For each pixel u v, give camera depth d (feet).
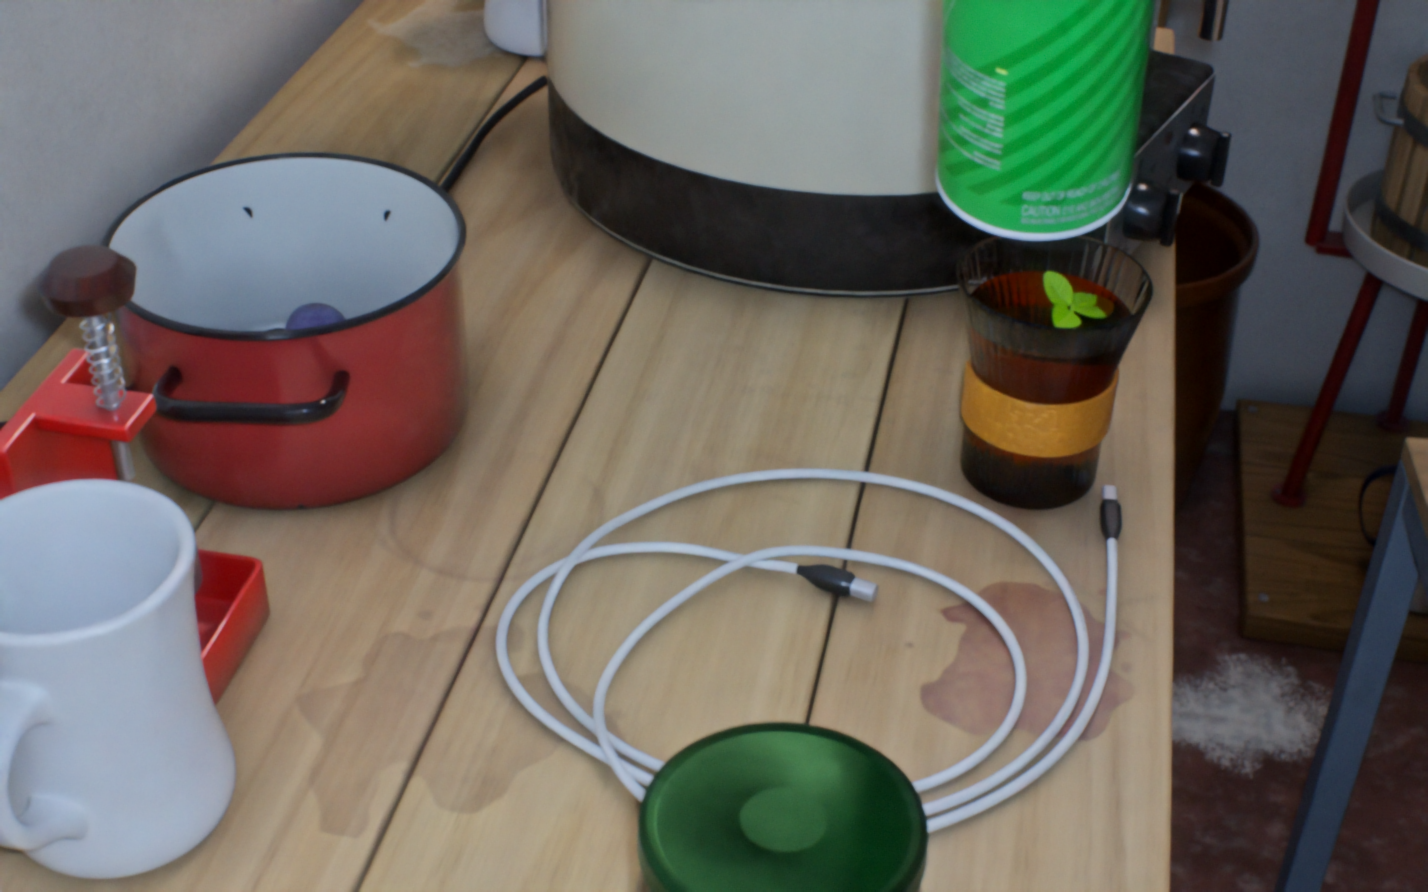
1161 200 3.249
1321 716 6.602
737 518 2.781
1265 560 7.118
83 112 3.311
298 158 2.973
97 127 3.370
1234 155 7.495
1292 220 7.609
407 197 2.961
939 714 2.445
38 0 3.105
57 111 3.221
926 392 3.066
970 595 2.621
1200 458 7.413
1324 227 6.943
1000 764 2.374
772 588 2.651
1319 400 7.158
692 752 1.840
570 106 3.406
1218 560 7.322
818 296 3.302
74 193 3.321
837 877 1.713
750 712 2.444
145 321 2.608
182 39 3.656
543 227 3.492
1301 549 7.178
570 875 2.209
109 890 2.167
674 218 3.300
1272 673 6.788
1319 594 6.958
